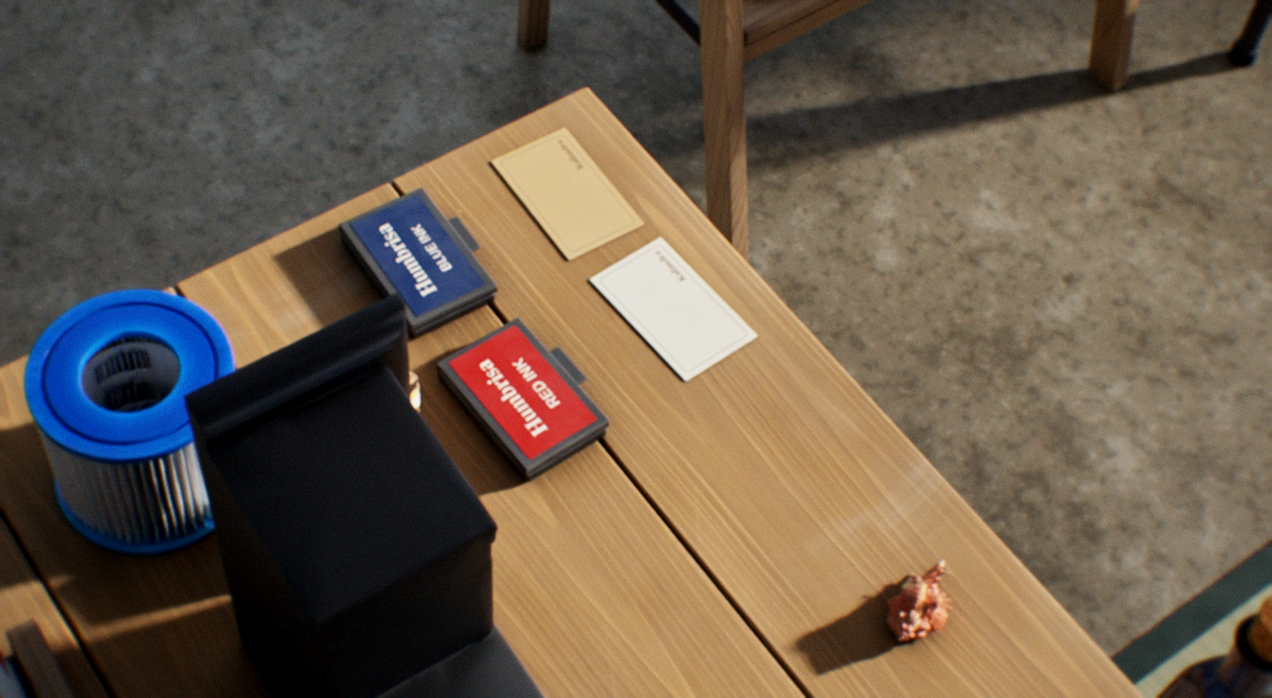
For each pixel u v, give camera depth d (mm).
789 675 1051
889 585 1082
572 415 1116
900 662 1055
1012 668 1056
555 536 1090
